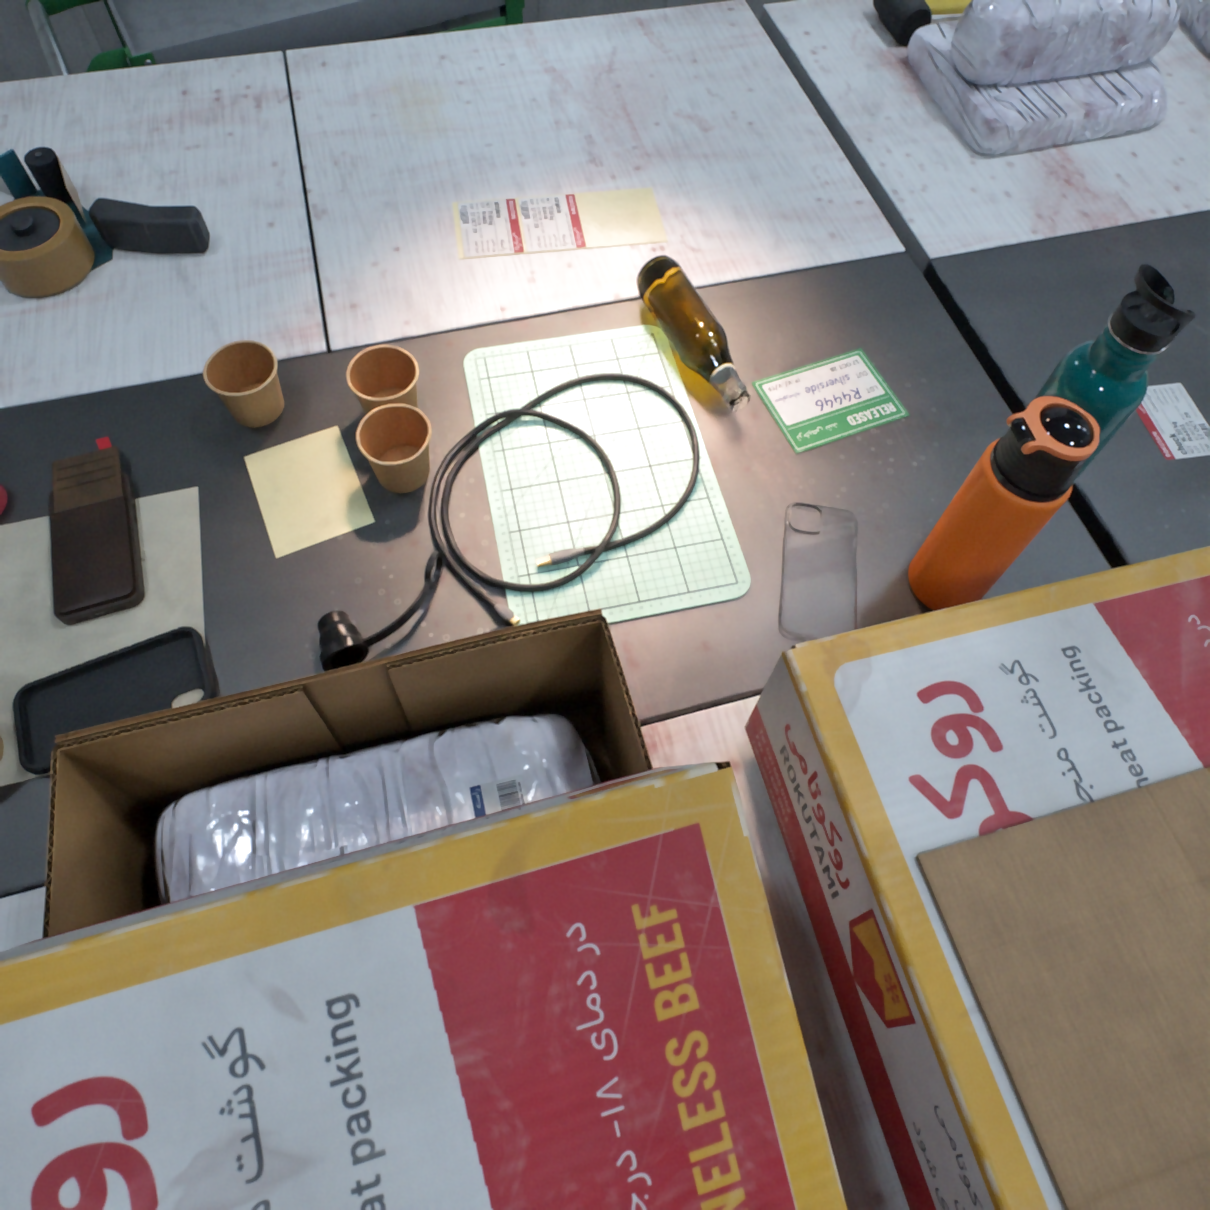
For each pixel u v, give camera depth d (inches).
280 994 13.69
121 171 41.56
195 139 43.03
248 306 37.42
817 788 22.42
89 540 30.40
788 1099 14.35
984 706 22.17
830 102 47.06
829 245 41.12
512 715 27.23
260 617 29.96
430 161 42.97
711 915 14.81
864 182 45.17
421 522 32.22
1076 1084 17.86
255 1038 13.51
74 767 21.35
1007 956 19.04
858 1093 23.57
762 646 30.26
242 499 32.38
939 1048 18.29
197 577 30.60
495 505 32.64
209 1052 13.39
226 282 38.09
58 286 36.88
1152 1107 17.71
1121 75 46.45
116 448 32.51
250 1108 13.31
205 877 22.05
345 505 32.43
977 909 19.51
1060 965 19.00
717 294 39.09
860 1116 23.30
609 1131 13.90
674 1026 14.36
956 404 36.38
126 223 37.32
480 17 60.22
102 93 44.60
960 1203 18.69
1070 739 21.82
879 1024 21.26
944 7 50.46
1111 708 22.30
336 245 39.60
